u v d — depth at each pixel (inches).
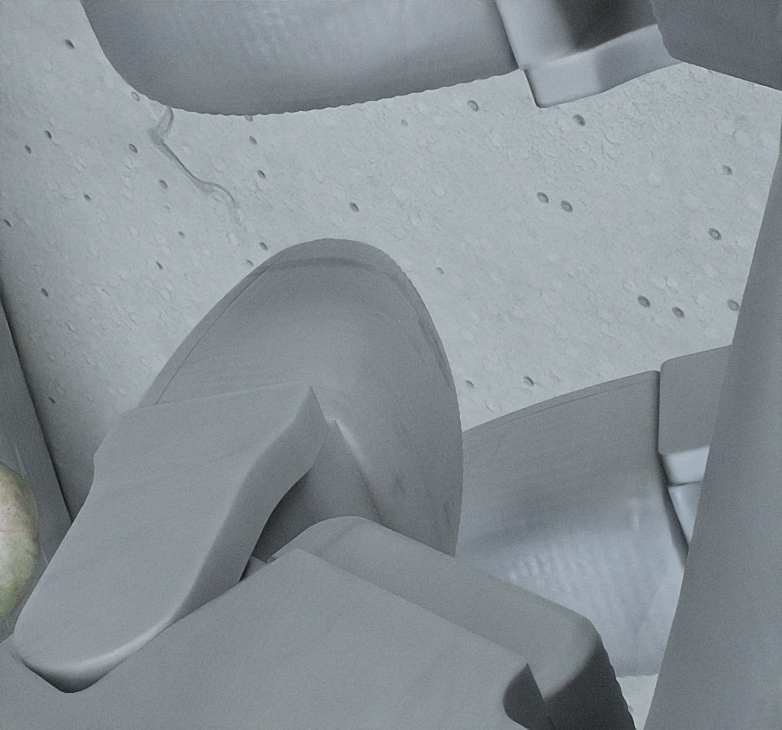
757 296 2.67
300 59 5.46
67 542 4.56
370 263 5.64
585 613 6.34
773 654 2.29
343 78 5.48
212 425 4.78
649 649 6.38
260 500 4.56
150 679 3.99
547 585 6.32
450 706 3.58
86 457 28.02
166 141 21.71
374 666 3.76
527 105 17.73
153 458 4.75
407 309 5.55
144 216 22.98
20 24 22.06
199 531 4.39
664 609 6.26
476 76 5.45
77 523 4.62
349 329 5.25
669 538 6.13
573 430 6.40
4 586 23.72
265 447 4.60
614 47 5.35
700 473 6.03
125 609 4.23
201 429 4.79
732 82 16.03
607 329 19.02
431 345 5.62
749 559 2.40
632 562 6.19
